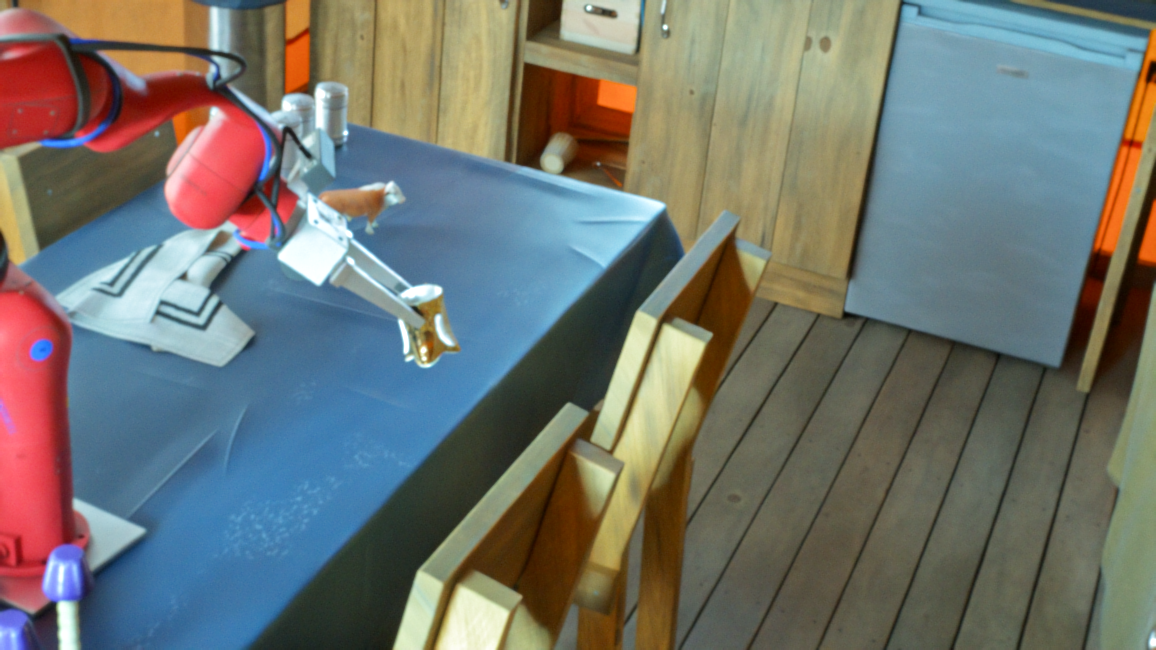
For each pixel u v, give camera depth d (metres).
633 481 2.351
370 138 2.879
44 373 1.659
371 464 2.002
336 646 1.901
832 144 3.899
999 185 3.806
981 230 3.867
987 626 3.084
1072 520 3.421
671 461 2.664
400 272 2.452
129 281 2.329
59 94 1.468
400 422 2.091
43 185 2.506
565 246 2.578
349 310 2.337
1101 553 3.326
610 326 2.620
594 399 2.623
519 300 2.407
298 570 1.807
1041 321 3.900
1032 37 3.640
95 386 2.102
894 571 3.209
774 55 3.865
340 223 1.882
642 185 4.141
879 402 3.772
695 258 2.360
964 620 3.094
